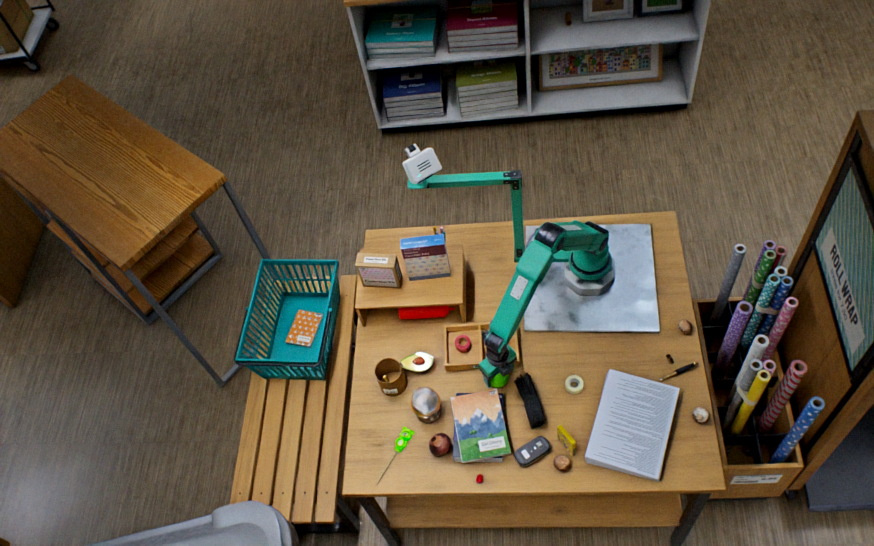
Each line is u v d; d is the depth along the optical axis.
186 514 3.149
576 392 2.381
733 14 4.271
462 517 2.736
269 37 4.763
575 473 2.253
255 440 2.792
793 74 3.964
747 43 4.133
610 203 3.688
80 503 3.243
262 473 2.718
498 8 3.612
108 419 3.448
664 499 2.666
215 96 4.537
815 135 3.728
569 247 2.170
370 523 3.016
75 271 3.956
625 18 3.649
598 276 2.488
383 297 2.535
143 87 4.682
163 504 3.187
